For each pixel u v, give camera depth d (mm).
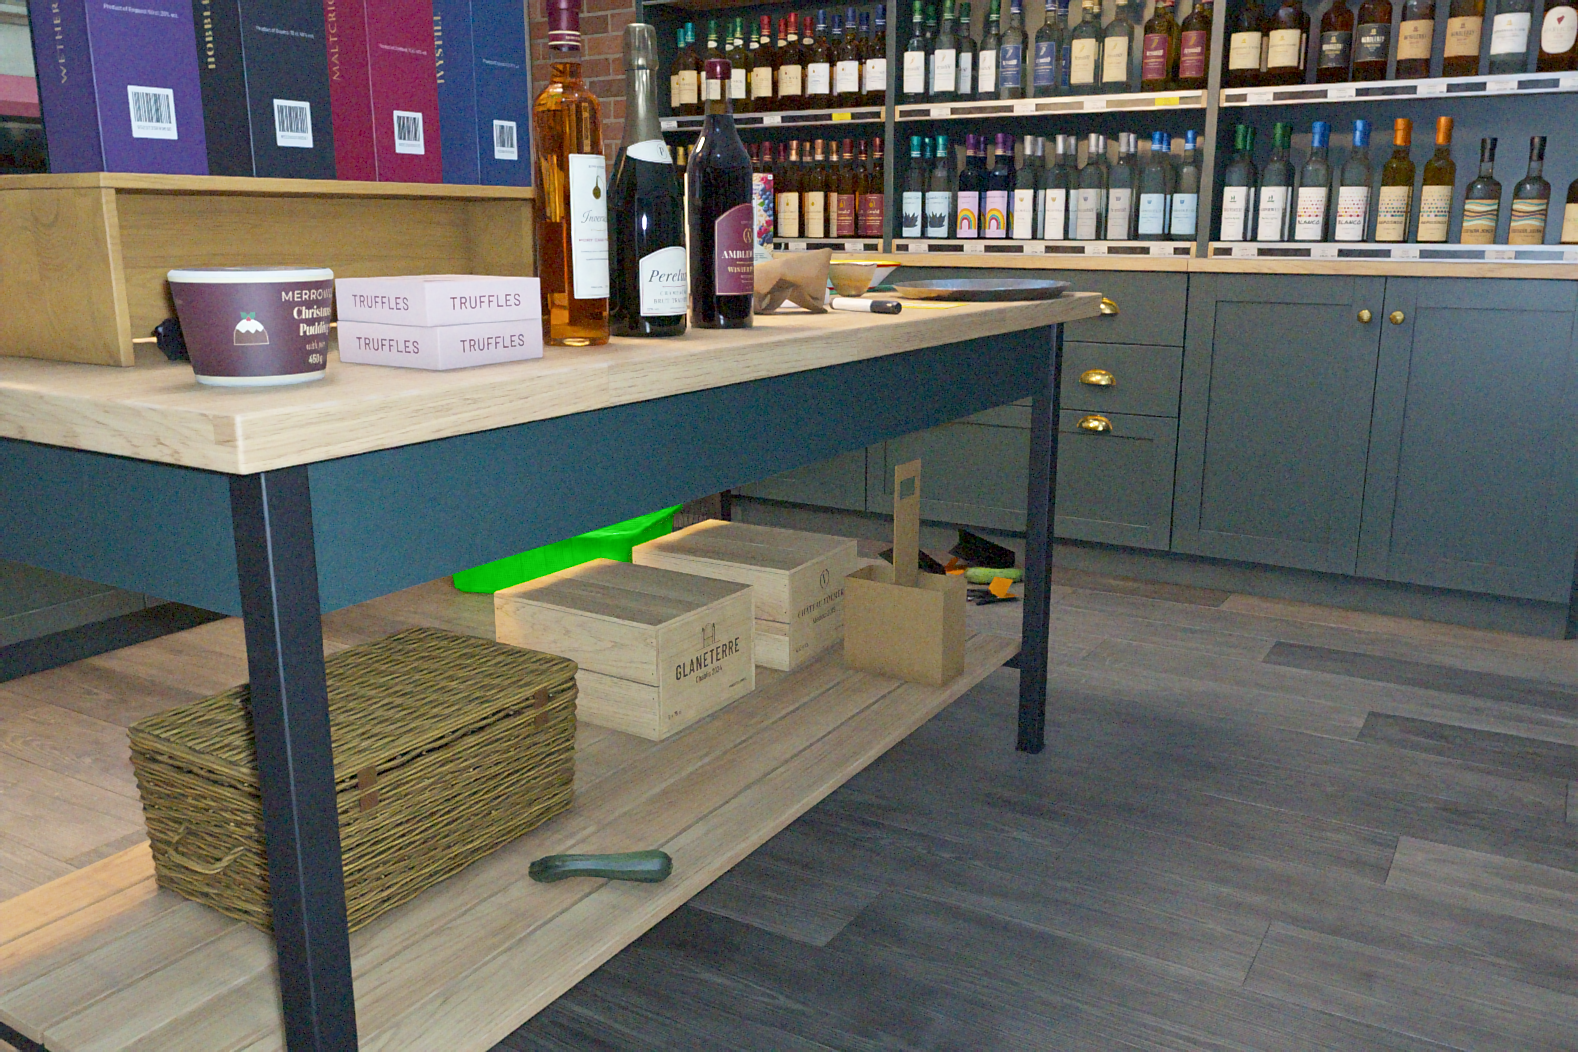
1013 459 3683
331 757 976
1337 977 1697
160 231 1304
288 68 1244
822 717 2038
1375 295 3098
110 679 2795
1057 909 1864
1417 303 3054
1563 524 2985
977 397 1990
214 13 1213
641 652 1923
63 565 1073
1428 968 1718
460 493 1072
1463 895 1905
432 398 954
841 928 1813
